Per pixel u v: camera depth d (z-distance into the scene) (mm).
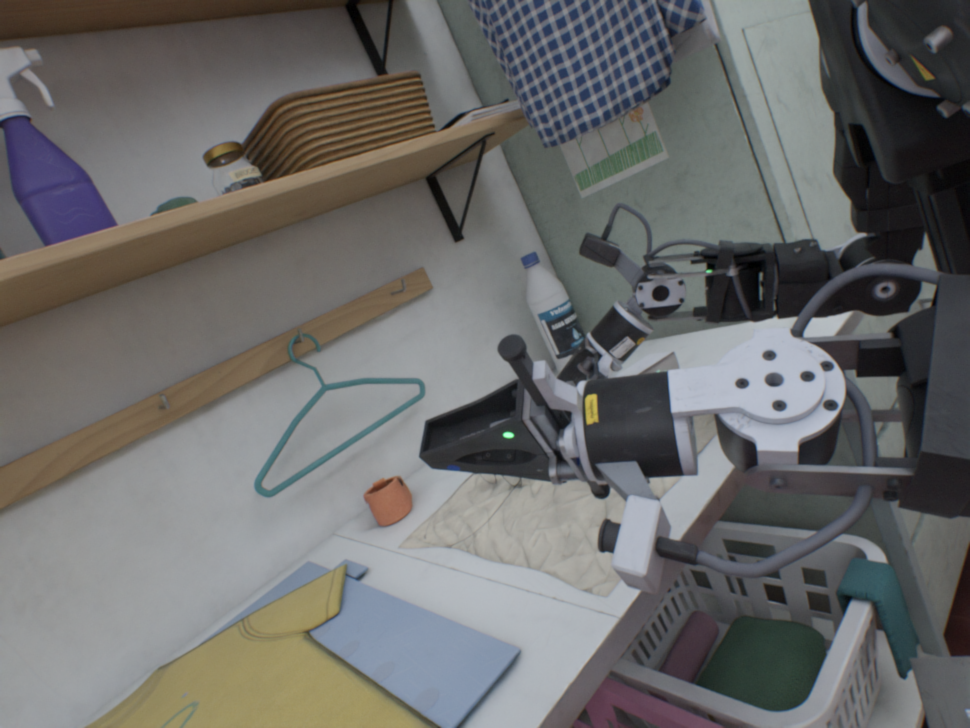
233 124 928
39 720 700
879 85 337
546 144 945
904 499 253
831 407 252
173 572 803
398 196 1103
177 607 801
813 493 273
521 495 760
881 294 564
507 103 1009
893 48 286
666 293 656
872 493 253
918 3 226
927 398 232
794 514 1186
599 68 841
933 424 227
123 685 753
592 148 1121
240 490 868
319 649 606
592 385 310
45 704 705
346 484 971
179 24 896
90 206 680
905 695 950
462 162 1175
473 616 561
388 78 868
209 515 839
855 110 380
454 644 517
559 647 470
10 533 704
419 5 1190
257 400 899
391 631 581
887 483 244
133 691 733
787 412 252
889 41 283
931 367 236
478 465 350
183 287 854
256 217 785
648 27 756
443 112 1195
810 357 262
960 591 1302
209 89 912
